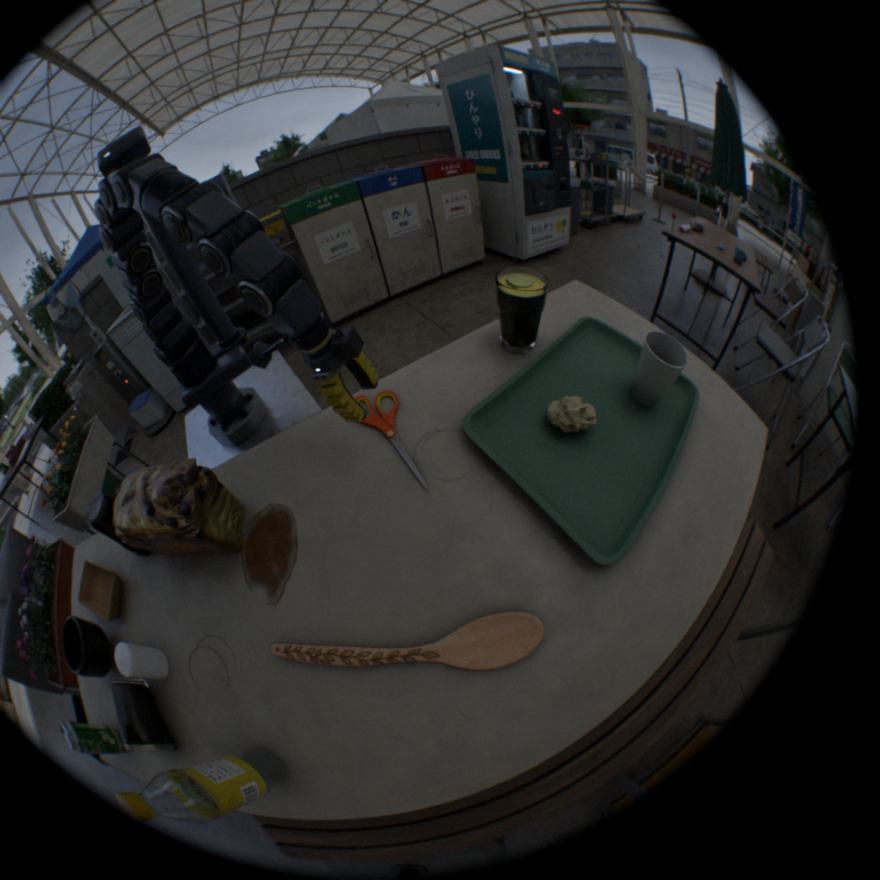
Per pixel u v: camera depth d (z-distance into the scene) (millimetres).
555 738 82
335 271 1695
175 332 462
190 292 480
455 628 213
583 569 206
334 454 402
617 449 273
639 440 265
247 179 1589
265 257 217
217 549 299
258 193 1710
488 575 242
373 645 219
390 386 463
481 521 284
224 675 201
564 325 450
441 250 1888
